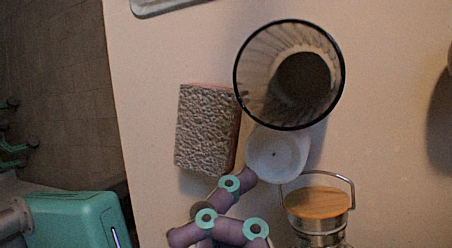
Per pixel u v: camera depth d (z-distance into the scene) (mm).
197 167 263
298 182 252
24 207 449
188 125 259
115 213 422
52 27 1737
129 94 325
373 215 226
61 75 1770
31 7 1823
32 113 2029
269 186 266
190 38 275
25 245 504
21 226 446
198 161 261
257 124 260
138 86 317
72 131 1817
